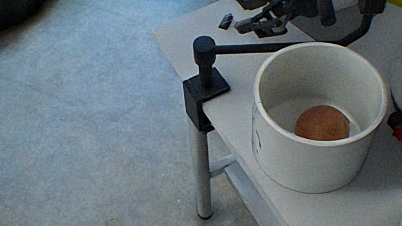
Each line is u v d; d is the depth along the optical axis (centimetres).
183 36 95.1
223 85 86.7
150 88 181.2
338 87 80.1
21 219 155.5
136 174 162.1
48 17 204.0
